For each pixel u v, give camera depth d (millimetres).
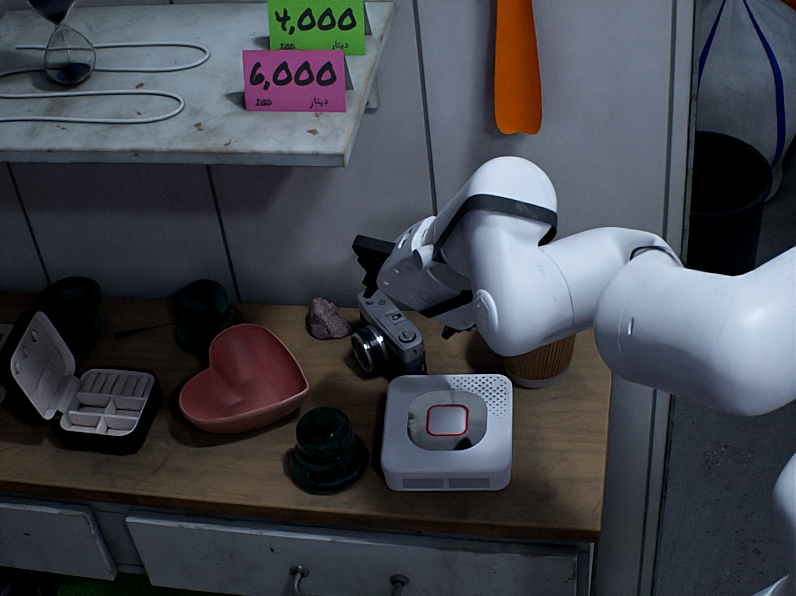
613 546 1778
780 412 2328
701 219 2294
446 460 1293
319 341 1485
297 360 1466
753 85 2464
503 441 1304
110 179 1461
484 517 1283
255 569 1396
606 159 1329
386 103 1327
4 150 1126
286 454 1367
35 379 1387
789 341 764
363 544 1329
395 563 1343
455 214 1042
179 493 1341
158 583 1453
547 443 1344
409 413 1343
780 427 2302
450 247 1075
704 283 813
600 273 1013
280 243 1487
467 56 1271
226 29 1233
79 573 1471
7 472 1382
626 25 1215
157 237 1513
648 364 838
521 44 1230
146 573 1476
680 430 2323
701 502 2201
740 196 2503
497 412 1333
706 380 780
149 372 1430
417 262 1109
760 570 2085
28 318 1374
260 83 1113
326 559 1359
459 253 1068
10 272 1597
